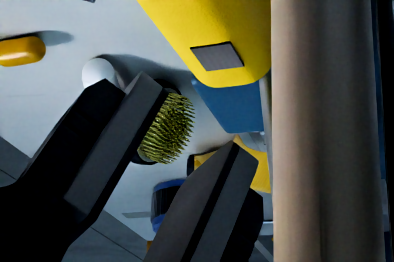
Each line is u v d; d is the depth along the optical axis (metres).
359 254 0.238
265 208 0.996
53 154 0.138
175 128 0.654
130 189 0.939
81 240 4.604
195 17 0.350
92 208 0.132
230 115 0.536
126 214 1.038
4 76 0.664
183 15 0.348
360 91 0.259
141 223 1.077
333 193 0.243
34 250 0.121
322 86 0.257
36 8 0.560
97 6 0.556
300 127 0.255
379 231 0.246
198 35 0.365
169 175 0.888
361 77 0.262
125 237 4.512
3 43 0.594
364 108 0.258
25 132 0.780
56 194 0.134
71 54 0.624
